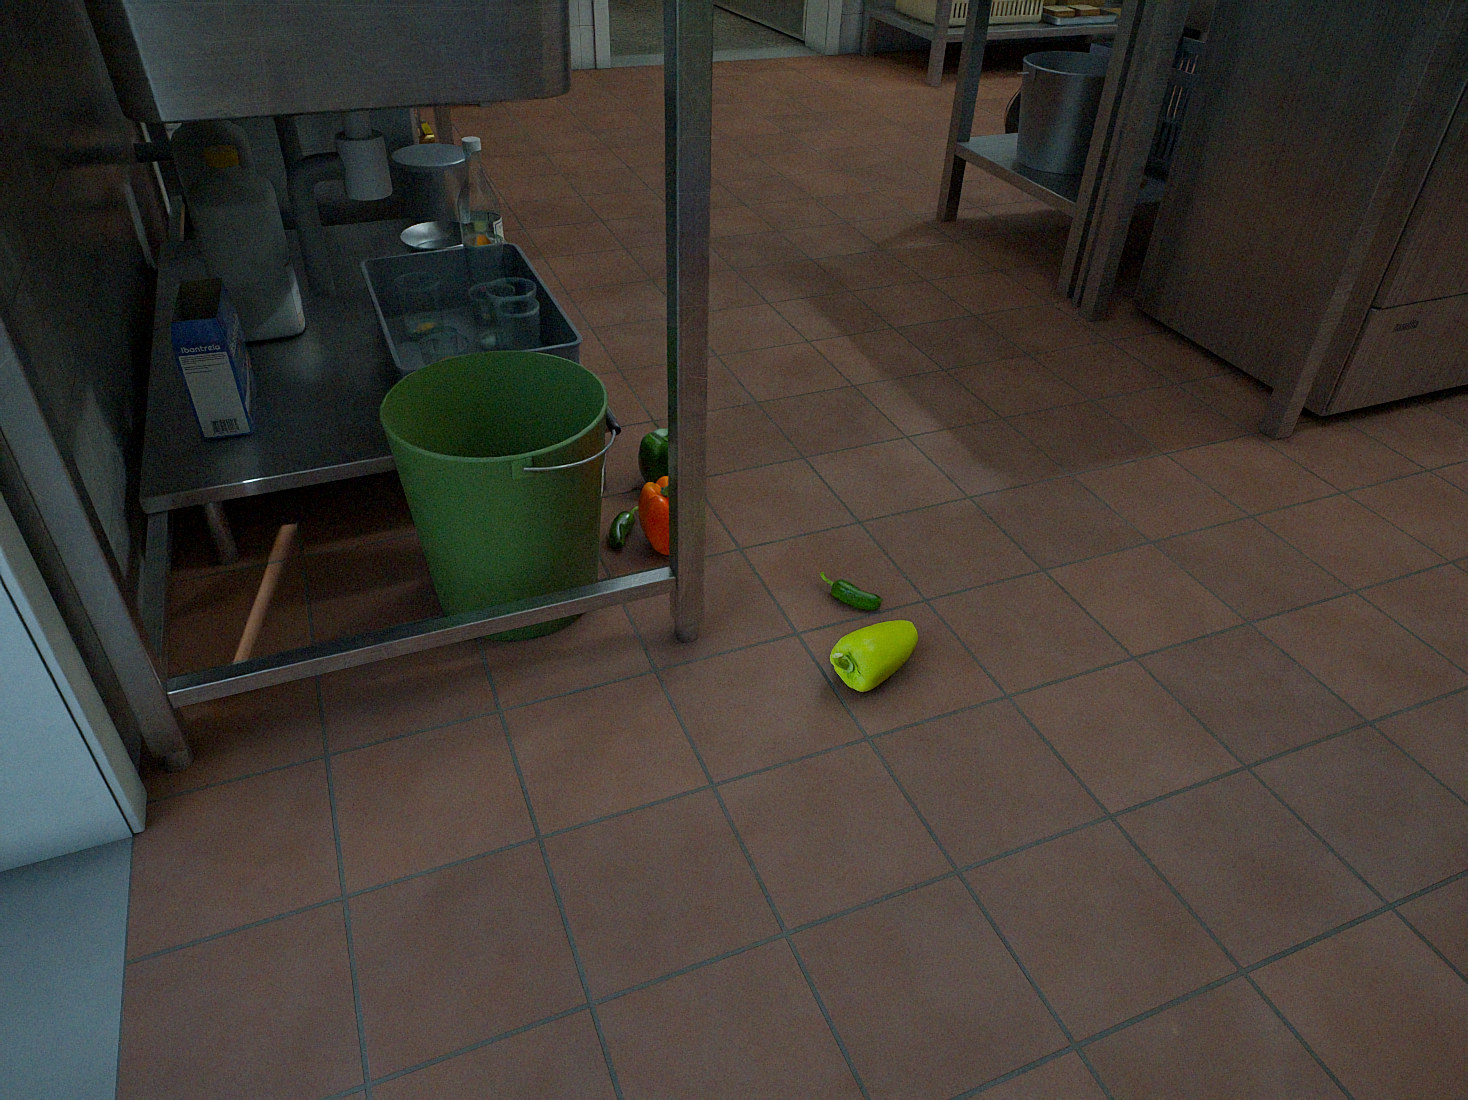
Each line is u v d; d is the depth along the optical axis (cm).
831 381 194.9
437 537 124.3
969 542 154.9
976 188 290.7
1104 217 209.8
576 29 382.3
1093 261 215.4
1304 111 176.2
